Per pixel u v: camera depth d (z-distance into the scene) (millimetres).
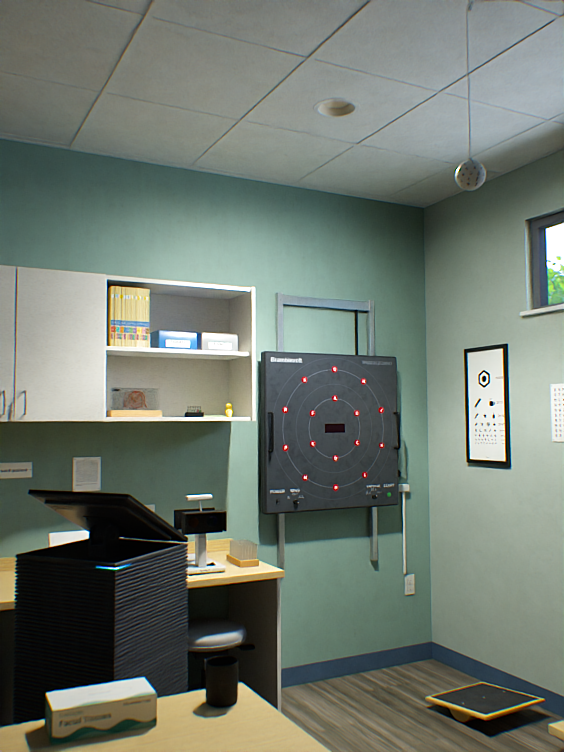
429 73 2757
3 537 3255
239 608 3605
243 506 3802
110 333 3283
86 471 3436
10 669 2851
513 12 2349
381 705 3590
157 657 2329
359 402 4061
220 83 2828
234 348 3583
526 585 3662
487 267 3967
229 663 1833
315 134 3336
